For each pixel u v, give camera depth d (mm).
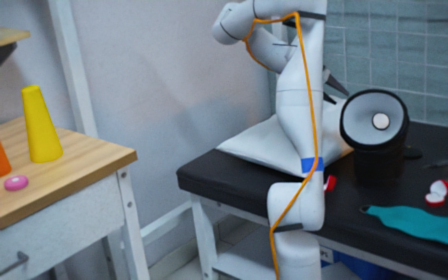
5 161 1419
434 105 2145
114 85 2025
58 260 1376
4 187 1360
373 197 1619
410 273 1477
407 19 2095
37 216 1314
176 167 2307
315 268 1267
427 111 2171
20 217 1276
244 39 1485
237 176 1818
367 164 1639
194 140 2351
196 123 2341
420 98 2171
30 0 1752
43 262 1347
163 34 2138
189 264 2425
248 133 1897
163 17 2123
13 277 1299
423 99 2164
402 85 2199
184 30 2206
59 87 1874
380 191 1643
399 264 1489
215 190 1815
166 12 2129
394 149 1599
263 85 2594
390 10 2124
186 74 2255
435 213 1517
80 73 1739
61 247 1375
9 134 1657
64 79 1882
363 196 1629
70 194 1370
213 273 2035
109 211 1457
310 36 1252
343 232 1542
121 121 2074
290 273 1261
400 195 1613
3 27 1645
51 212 1338
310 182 1204
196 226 1978
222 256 2067
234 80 2454
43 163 1456
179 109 2262
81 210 1396
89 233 1425
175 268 2393
